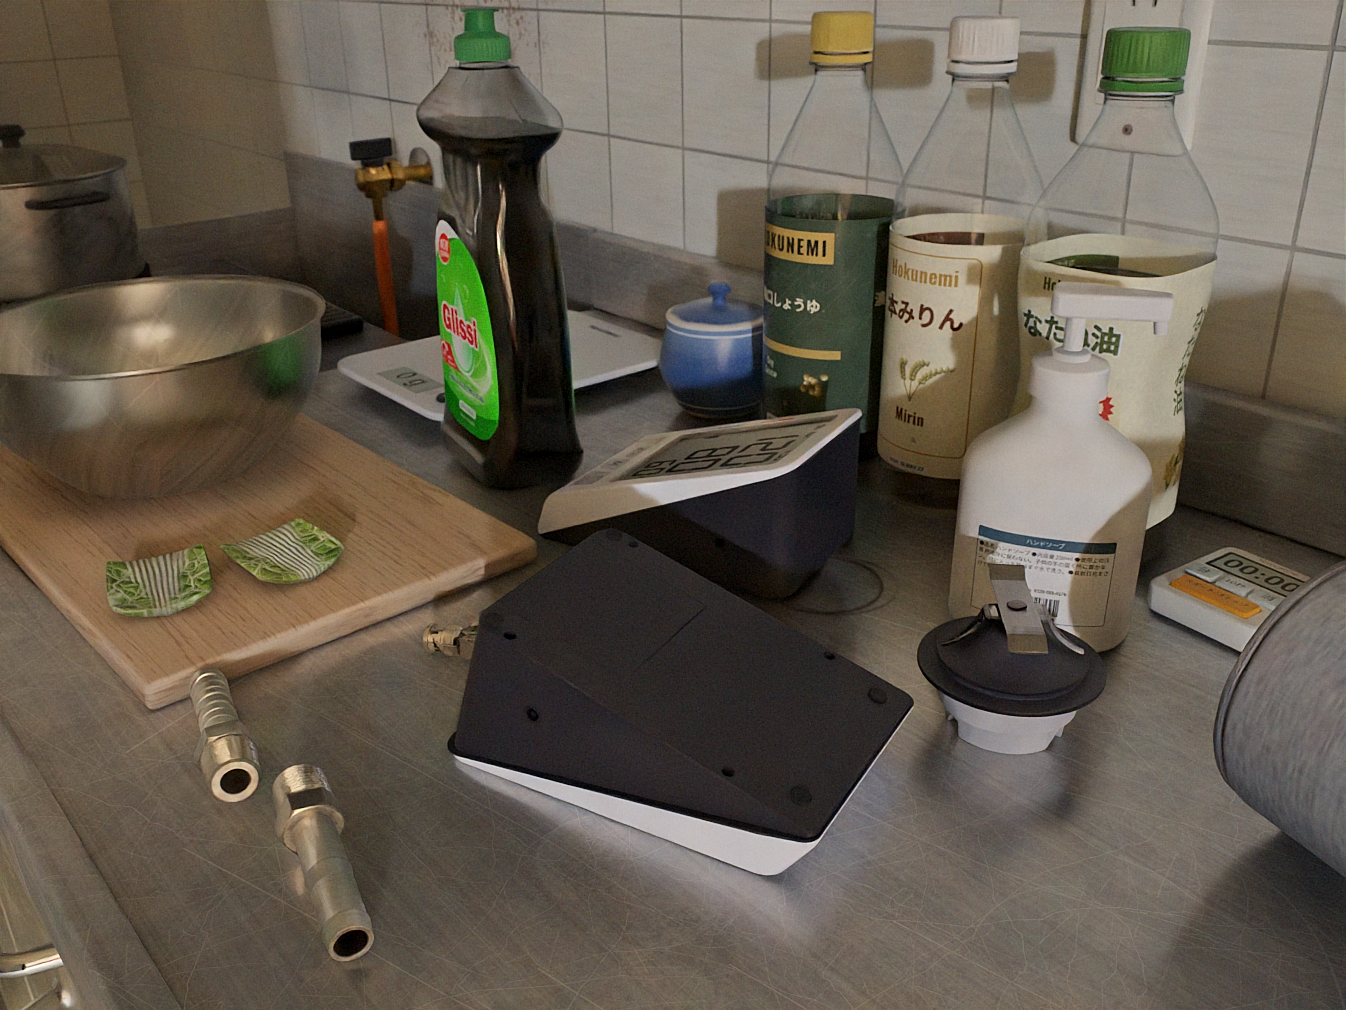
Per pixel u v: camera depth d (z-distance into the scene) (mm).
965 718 495
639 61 1008
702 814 435
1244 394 676
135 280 804
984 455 548
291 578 601
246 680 555
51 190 1162
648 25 987
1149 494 536
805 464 589
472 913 419
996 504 544
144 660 545
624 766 448
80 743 512
